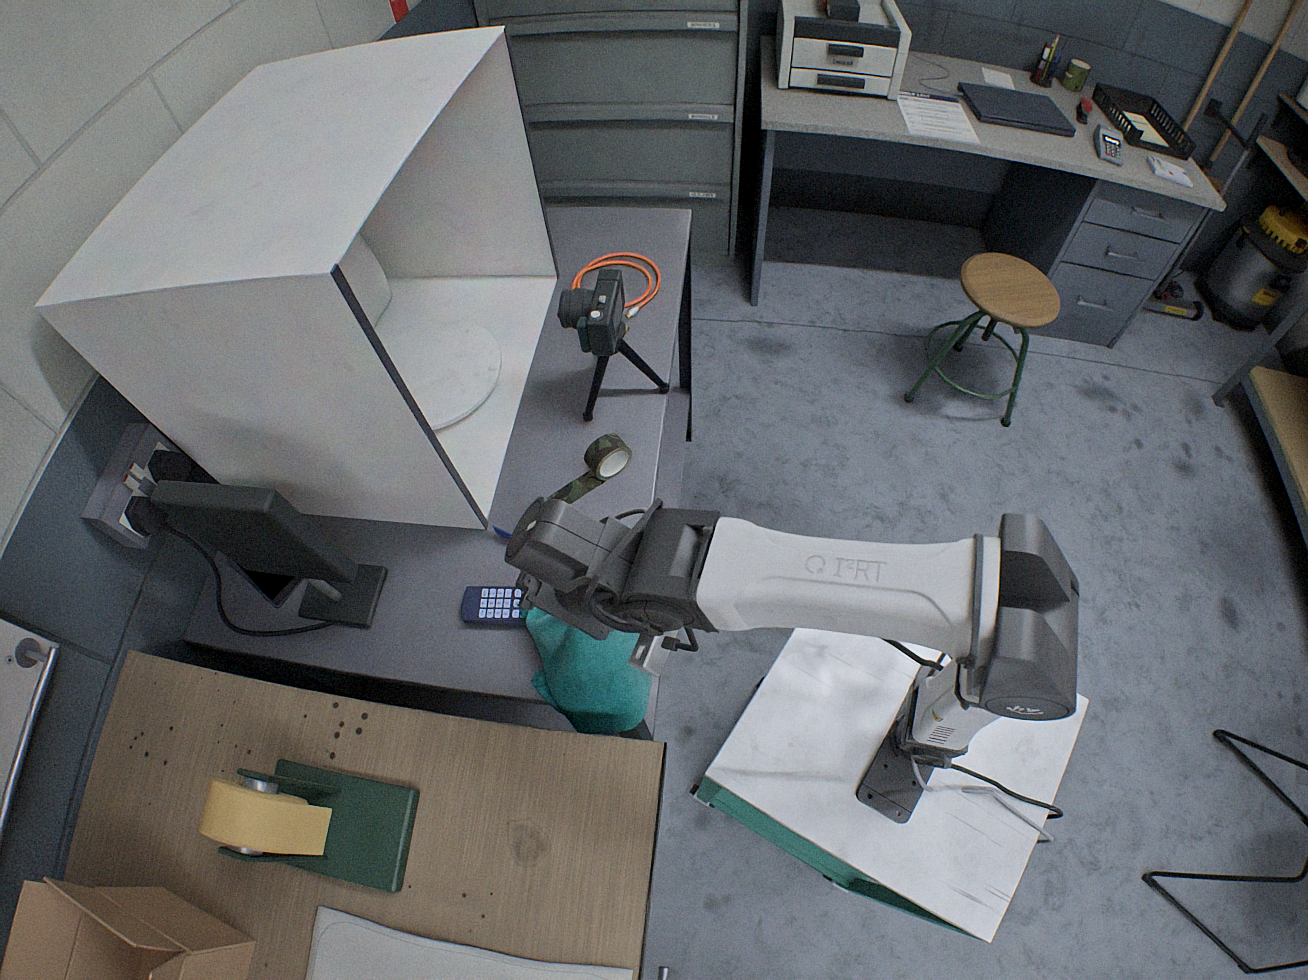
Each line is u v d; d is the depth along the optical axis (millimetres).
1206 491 1743
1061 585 333
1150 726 1403
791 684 733
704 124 1767
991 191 2158
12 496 504
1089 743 1399
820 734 703
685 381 1680
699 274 2245
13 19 364
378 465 717
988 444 1848
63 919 398
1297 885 1133
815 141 2106
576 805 588
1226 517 1693
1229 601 1554
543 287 1080
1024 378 1978
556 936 527
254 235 479
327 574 674
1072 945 1167
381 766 607
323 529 861
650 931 1257
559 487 881
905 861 628
